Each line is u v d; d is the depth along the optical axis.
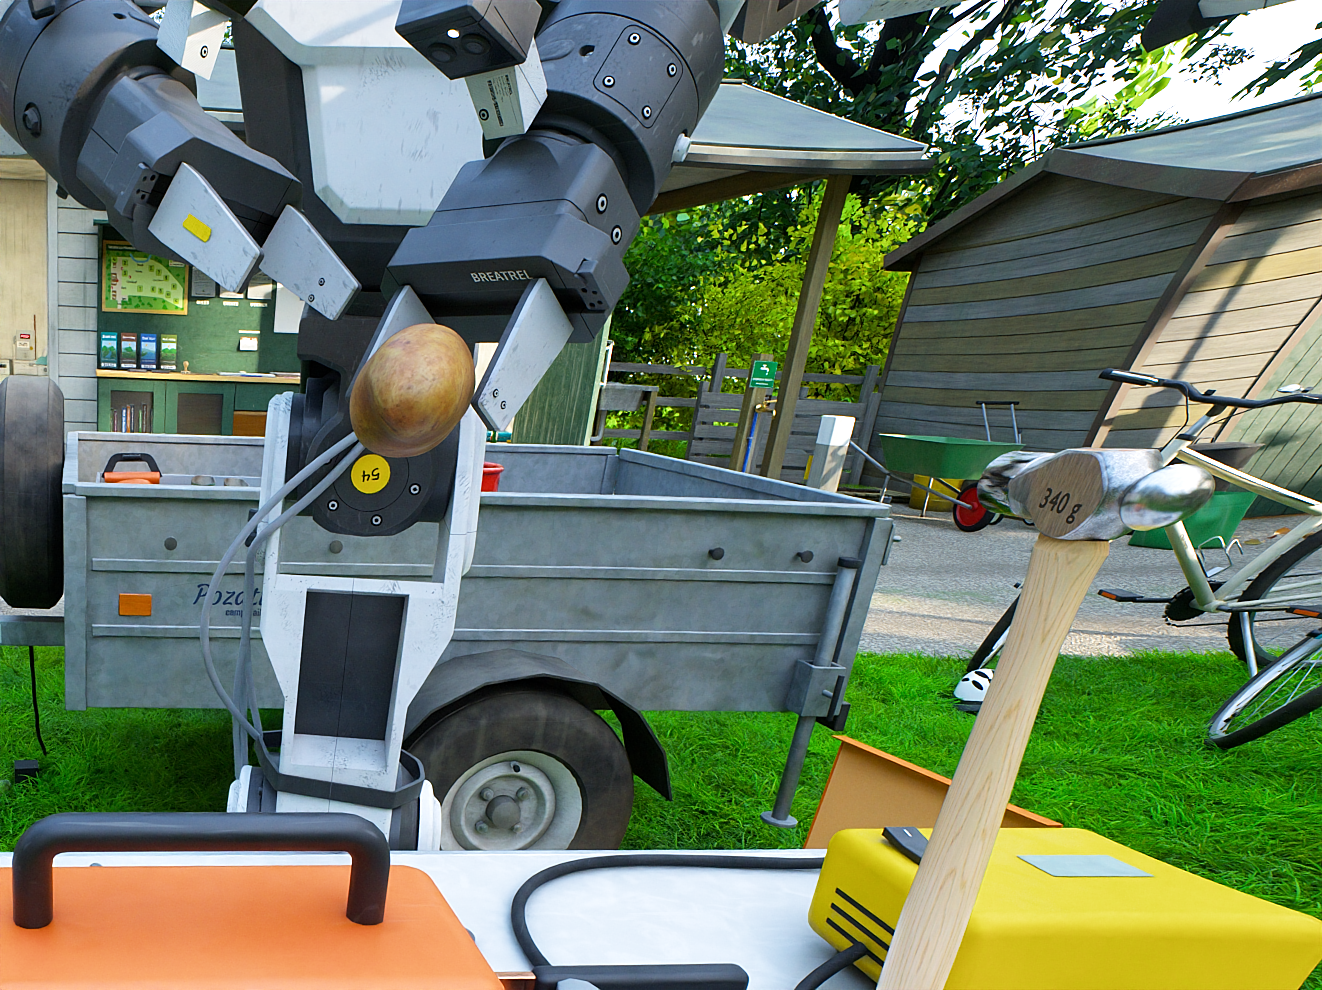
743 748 3.062
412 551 1.944
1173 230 7.797
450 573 0.849
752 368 7.166
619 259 0.455
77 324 6.813
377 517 0.849
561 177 0.463
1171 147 8.073
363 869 0.369
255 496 1.863
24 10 0.525
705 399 10.946
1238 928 0.592
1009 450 7.761
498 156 0.492
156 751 2.931
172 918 0.376
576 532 1.956
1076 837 0.686
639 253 11.427
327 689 0.949
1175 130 8.397
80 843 0.355
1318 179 7.424
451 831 2.060
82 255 6.657
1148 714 3.545
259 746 1.008
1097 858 0.655
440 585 0.854
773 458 7.521
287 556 1.928
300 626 0.877
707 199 8.238
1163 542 7.192
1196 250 7.655
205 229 0.477
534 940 0.709
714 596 2.027
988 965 0.588
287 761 0.930
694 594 2.022
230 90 6.584
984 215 9.067
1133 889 0.619
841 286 11.424
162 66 0.529
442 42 0.444
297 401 0.868
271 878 0.407
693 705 2.114
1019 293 8.711
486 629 2.011
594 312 0.463
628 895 0.774
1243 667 4.116
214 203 0.472
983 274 9.031
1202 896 0.614
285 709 0.906
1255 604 3.964
